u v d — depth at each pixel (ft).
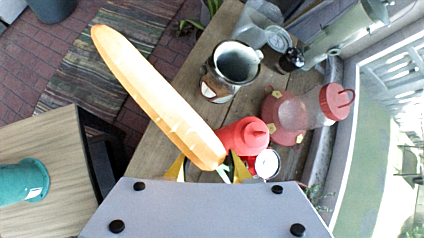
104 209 0.206
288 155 1.414
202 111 1.294
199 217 0.214
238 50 1.042
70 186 1.224
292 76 1.598
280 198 0.251
